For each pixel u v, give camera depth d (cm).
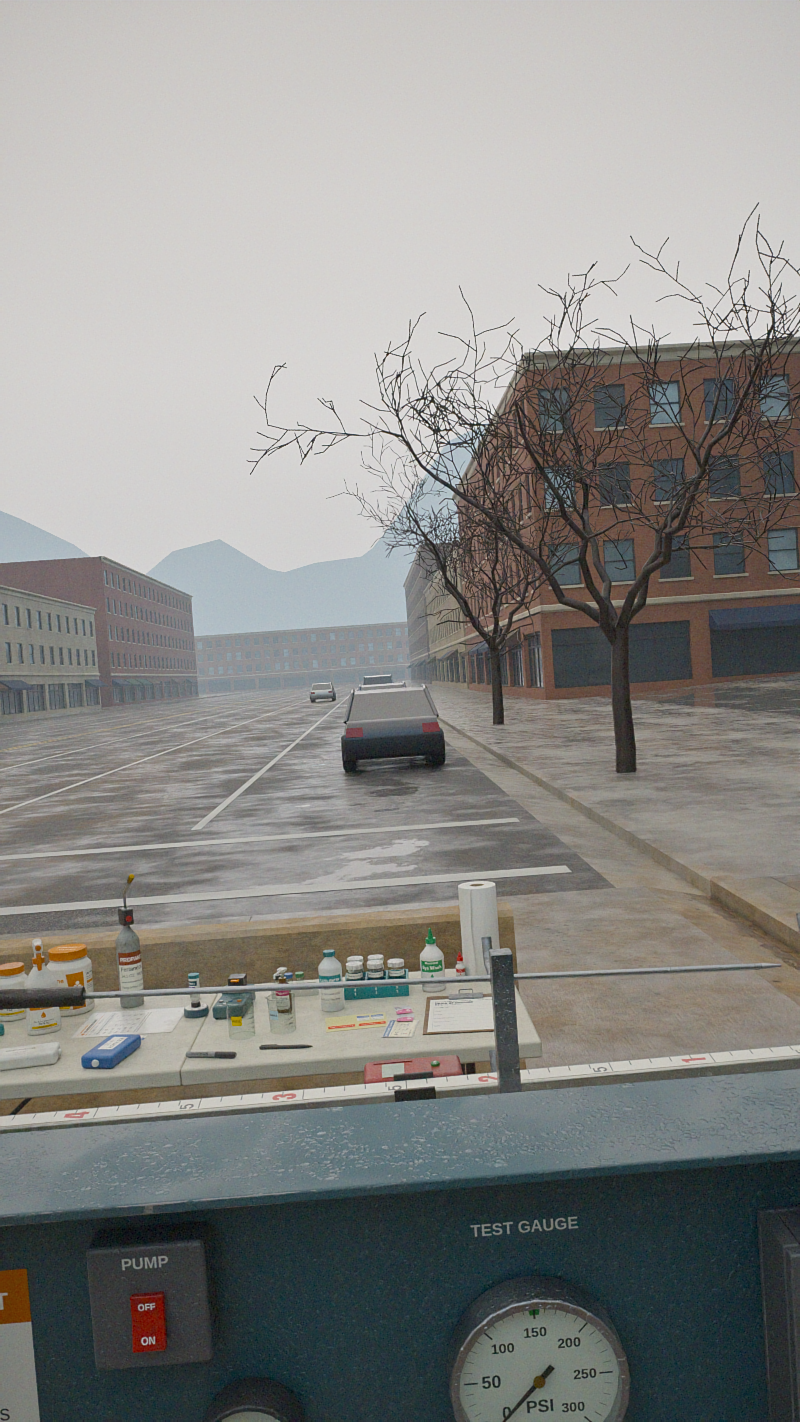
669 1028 483.3
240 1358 74.9
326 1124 77.3
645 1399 75.8
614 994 538.0
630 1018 500.4
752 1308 75.9
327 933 382.9
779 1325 72.2
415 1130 75.2
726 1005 509.2
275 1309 74.8
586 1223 75.2
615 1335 72.3
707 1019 491.6
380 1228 74.8
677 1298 75.7
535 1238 75.2
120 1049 275.1
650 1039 471.1
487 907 326.0
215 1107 154.7
